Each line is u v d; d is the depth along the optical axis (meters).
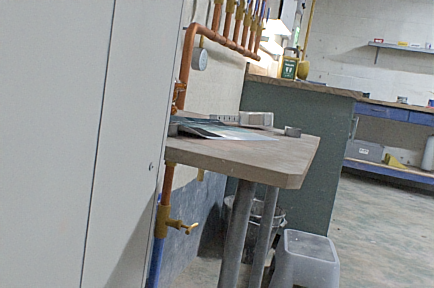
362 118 4.642
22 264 0.246
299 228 2.076
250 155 0.482
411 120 3.952
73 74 0.256
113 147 0.322
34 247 0.253
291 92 2.025
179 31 0.399
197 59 1.165
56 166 0.258
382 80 4.538
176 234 1.550
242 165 0.431
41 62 0.227
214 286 1.648
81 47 0.258
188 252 1.757
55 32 0.233
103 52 0.282
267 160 0.468
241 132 0.684
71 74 0.254
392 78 4.504
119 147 0.331
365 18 4.534
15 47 0.207
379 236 2.623
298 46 3.724
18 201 0.232
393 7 4.435
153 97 0.373
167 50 0.382
